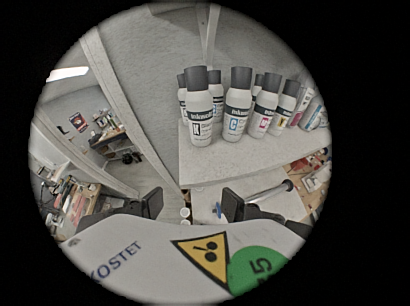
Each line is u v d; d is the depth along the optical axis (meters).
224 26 0.063
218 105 0.176
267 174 0.464
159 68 0.158
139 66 0.146
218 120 0.209
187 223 0.383
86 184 0.898
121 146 2.113
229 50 0.110
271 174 0.451
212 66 0.153
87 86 1.396
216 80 0.136
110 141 1.741
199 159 0.147
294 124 0.120
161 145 0.380
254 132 0.142
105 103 2.370
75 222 0.388
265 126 0.118
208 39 0.082
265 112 0.101
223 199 0.082
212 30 0.062
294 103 0.066
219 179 0.114
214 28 0.057
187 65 0.155
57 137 0.302
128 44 0.093
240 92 0.086
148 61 0.140
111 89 0.169
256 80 0.125
